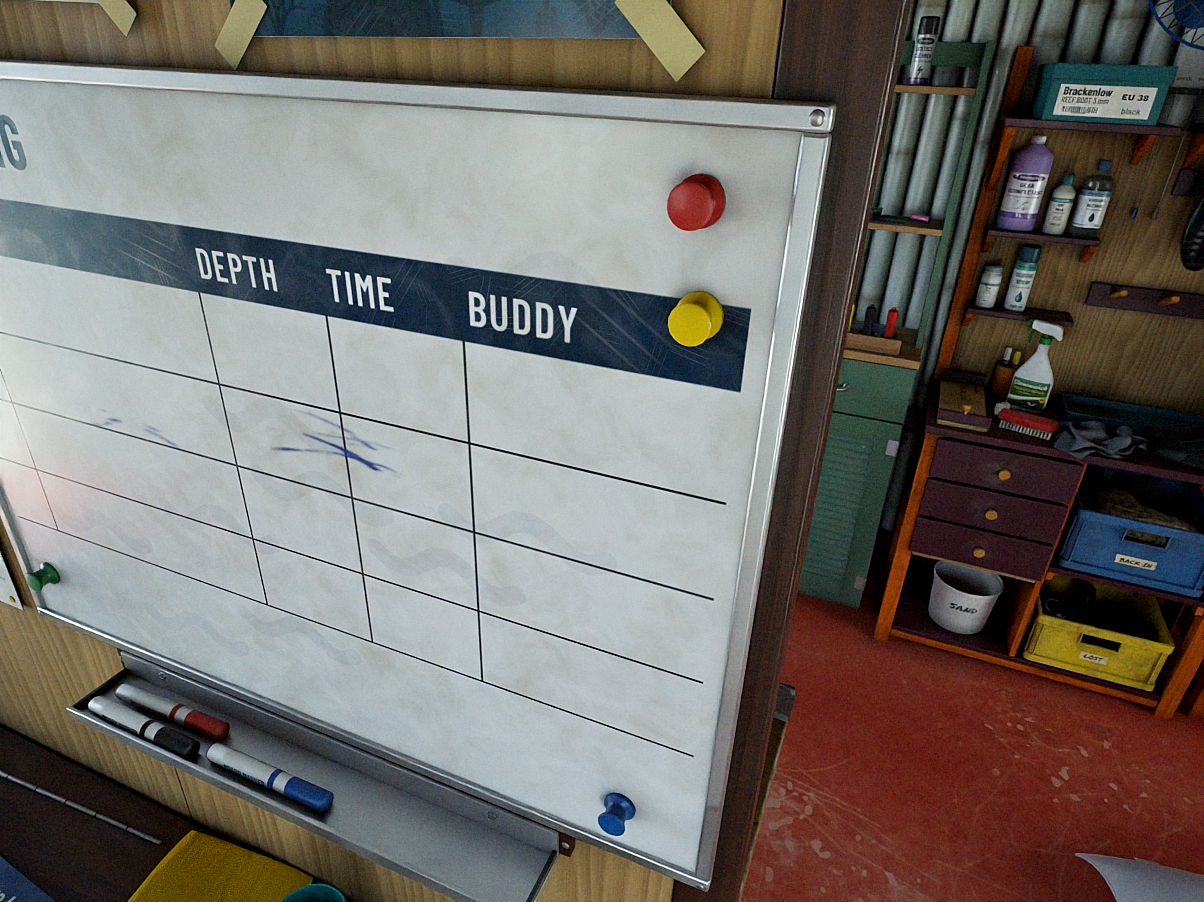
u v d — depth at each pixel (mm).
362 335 474
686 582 456
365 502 538
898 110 2252
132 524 671
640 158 360
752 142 338
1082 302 2234
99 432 632
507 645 543
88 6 466
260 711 709
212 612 680
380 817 646
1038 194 2096
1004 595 2619
